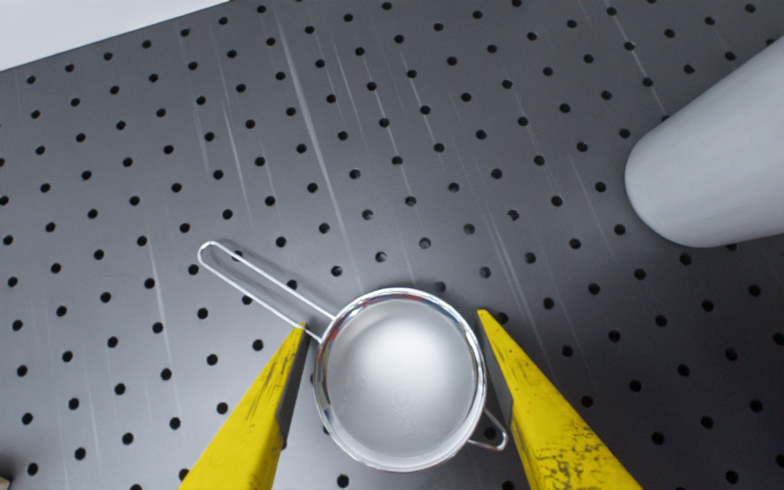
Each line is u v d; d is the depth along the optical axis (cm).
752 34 21.5
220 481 11.1
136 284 20.4
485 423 18.2
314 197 20.8
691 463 17.5
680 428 17.8
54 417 19.2
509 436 18.0
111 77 22.9
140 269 20.5
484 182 20.5
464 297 19.4
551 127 21.0
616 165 20.4
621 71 21.4
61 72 23.2
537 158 21.1
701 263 19.2
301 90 22.2
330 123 21.7
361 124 21.6
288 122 21.8
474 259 19.8
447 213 20.3
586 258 19.5
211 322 19.8
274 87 22.3
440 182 20.7
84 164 21.9
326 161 21.2
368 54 22.4
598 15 22.2
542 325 19.0
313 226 20.5
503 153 20.8
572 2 22.4
